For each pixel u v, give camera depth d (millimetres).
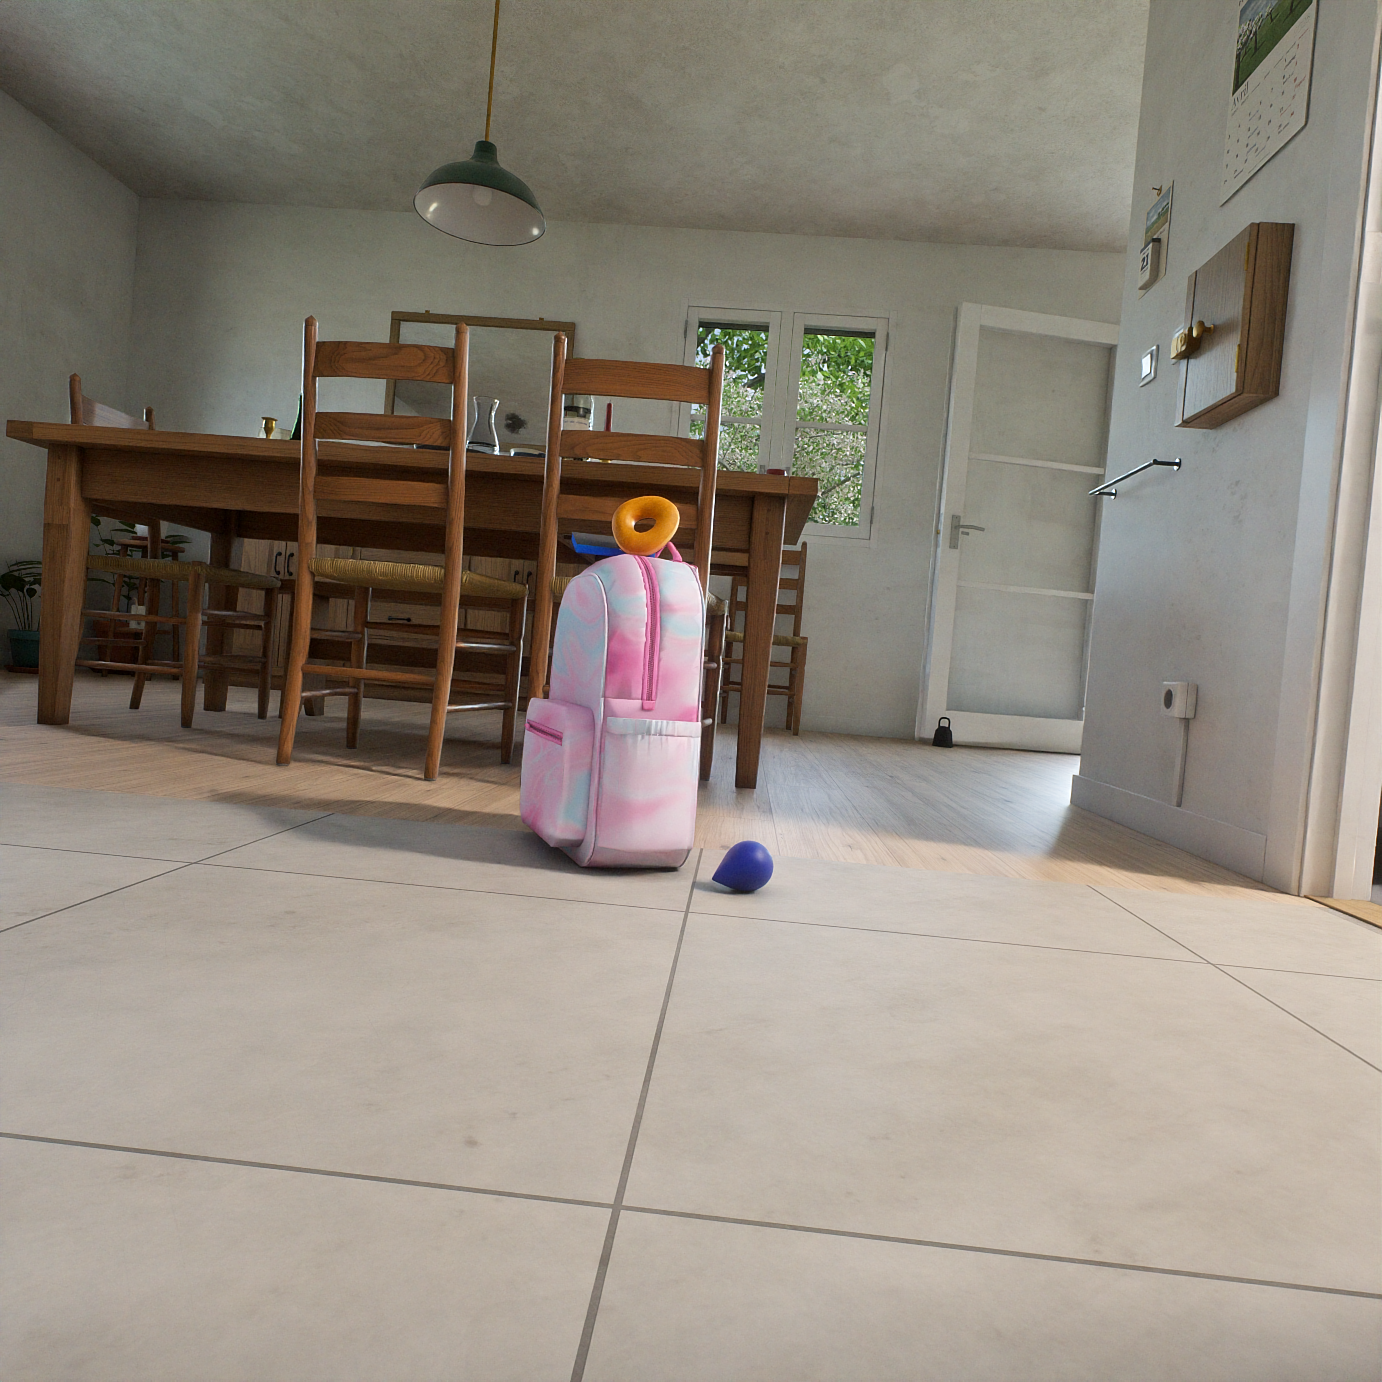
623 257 4773
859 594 4728
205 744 2236
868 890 1283
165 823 1334
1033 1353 412
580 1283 433
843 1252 473
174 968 782
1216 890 1488
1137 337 2353
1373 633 1468
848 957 970
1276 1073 754
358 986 776
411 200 4701
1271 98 1783
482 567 4354
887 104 3591
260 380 4893
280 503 2336
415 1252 445
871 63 3359
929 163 3974
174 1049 634
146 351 4926
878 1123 613
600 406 4791
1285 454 1643
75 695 3254
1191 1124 650
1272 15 1806
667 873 1284
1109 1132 627
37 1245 428
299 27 3426
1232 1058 779
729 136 3897
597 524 2291
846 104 3612
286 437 4628
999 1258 478
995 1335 421
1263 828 1612
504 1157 534
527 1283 430
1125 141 3701
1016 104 3525
